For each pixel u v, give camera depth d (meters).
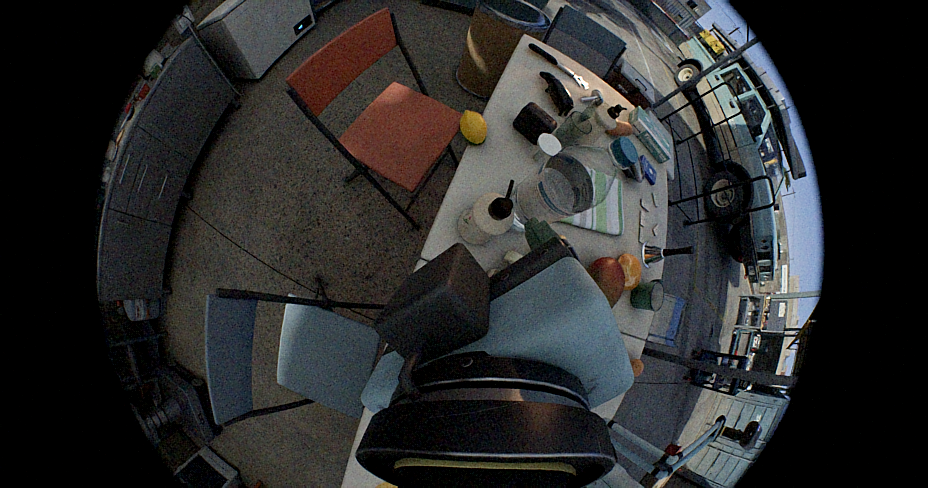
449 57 1.347
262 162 1.051
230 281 0.949
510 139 0.511
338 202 1.132
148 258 0.478
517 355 0.052
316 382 0.614
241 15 0.393
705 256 1.798
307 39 1.157
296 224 1.077
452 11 1.432
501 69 1.065
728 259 2.091
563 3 1.889
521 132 0.510
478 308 0.066
